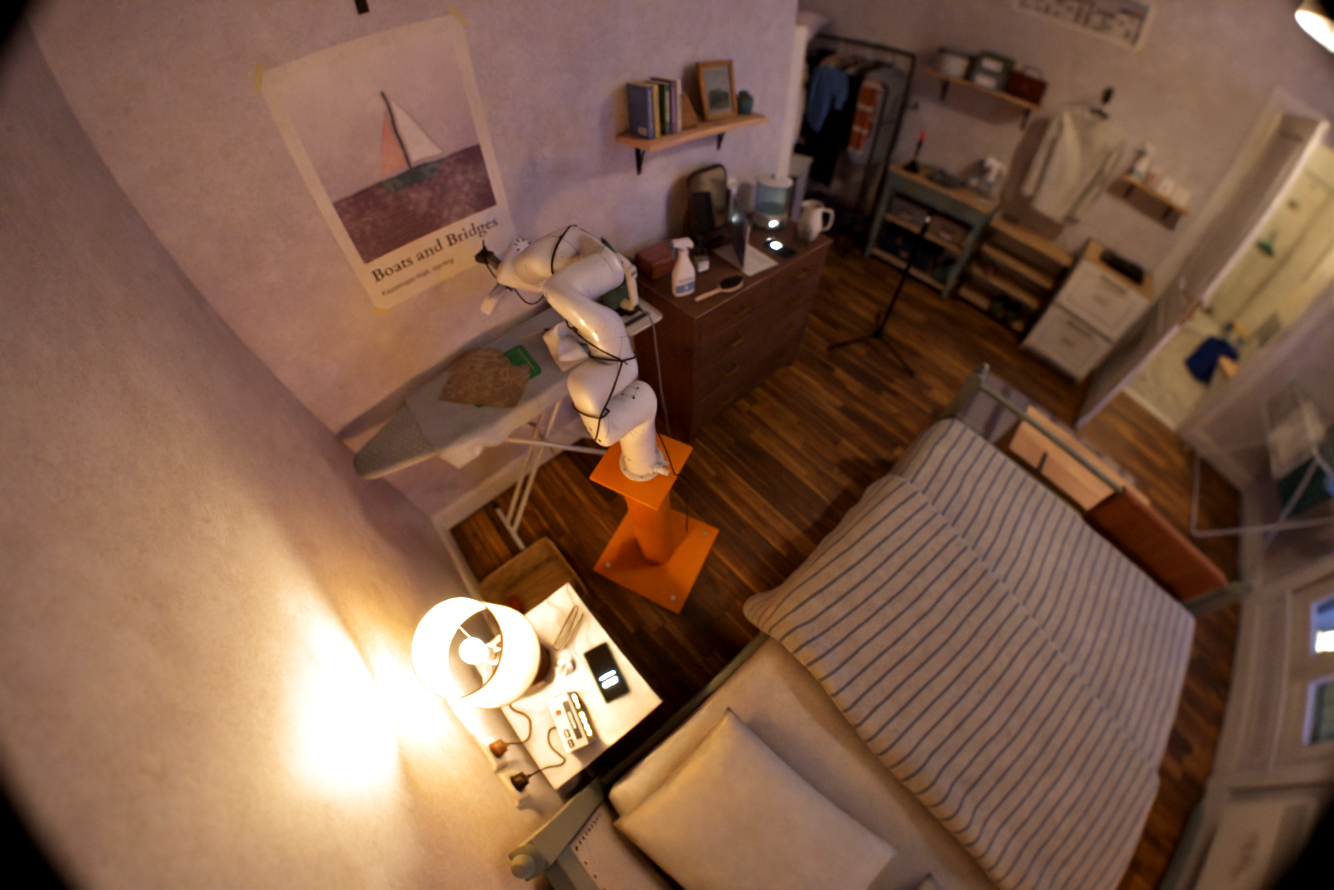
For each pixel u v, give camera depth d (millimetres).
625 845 750
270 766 285
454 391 1244
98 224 361
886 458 2064
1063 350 2296
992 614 1045
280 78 570
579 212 1361
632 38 1045
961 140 2401
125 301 406
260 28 478
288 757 317
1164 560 1032
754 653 1174
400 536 1227
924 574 1143
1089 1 1251
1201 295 1225
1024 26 1623
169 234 571
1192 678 1150
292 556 600
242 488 558
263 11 460
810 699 998
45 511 177
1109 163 1607
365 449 1116
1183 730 1020
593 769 1193
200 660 290
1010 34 1716
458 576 1554
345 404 1162
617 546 1812
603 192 1372
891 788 829
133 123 399
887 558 1183
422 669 670
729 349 1783
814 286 1990
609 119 1196
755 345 1938
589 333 773
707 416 2060
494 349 1334
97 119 336
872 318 2752
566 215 1334
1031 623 1010
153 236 538
